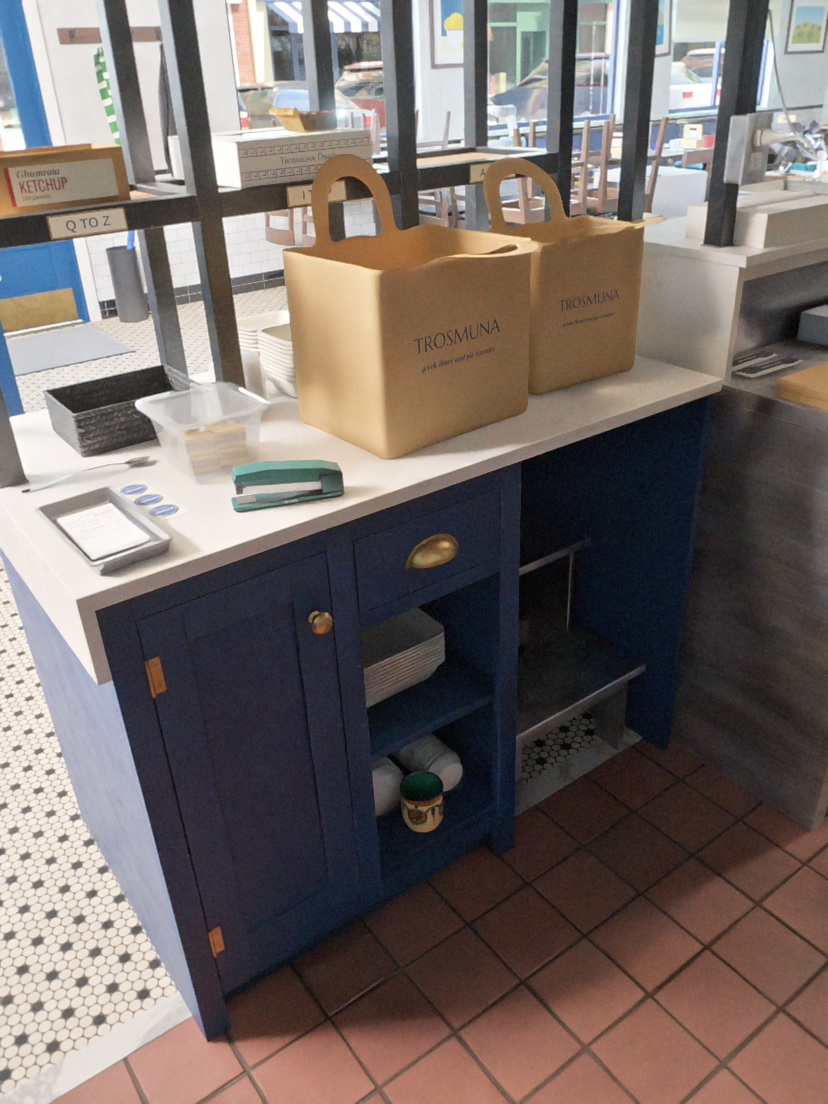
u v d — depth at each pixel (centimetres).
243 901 145.5
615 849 186.2
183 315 616.8
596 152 475.9
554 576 210.8
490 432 147.2
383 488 129.4
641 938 167.1
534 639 225.6
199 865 135.5
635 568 199.5
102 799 160.5
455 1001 157.3
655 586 196.2
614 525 200.6
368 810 154.6
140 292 599.5
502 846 184.9
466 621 170.7
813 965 160.6
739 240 166.4
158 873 134.9
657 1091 142.1
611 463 195.1
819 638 170.6
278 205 144.4
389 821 177.6
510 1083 144.2
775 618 177.6
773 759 189.9
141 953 168.5
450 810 179.5
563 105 171.1
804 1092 140.9
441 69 698.4
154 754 122.6
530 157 171.1
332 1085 145.1
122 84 147.3
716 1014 153.2
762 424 165.8
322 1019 155.4
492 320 142.3
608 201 446.2
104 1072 148.3
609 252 158.9
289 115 147.7
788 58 935.5
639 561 197.8
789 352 186.3
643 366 175.2
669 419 177.9
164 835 129.1
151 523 117.9
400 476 132.9
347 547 129.4
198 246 141.3
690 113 874.7
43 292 591.7
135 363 517.8
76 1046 152.5
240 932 146.7
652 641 202.6
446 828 175.3
